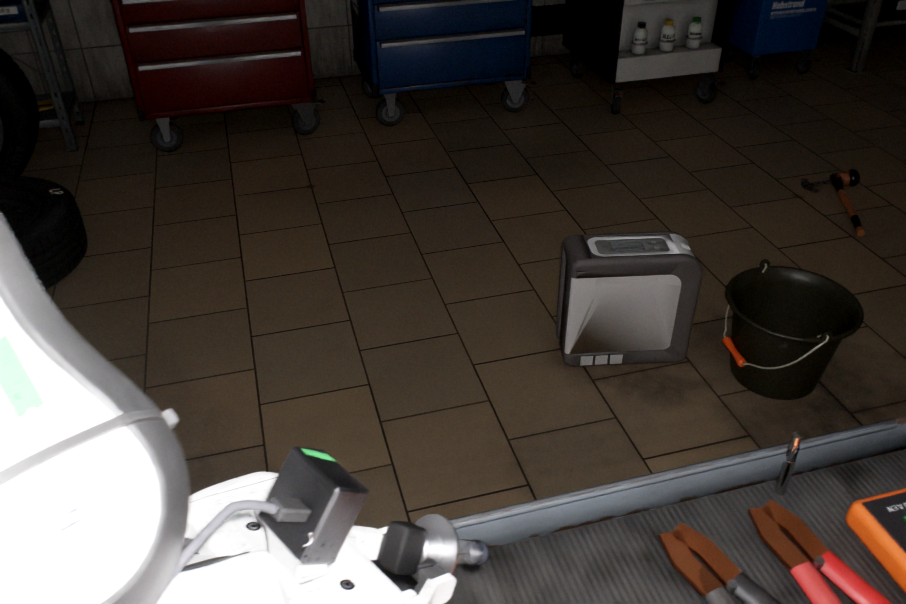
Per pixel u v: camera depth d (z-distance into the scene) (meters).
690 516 0.721
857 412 2.018
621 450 1.916
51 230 2.435
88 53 3.632
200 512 0.453
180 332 2.305
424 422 1.998
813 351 1.930
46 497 0.231
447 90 3.842
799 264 2.577
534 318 2.349
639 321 2.080
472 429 1.977
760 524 0.688
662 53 3.480
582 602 0.650
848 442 0.755
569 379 2.128
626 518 0.719
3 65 2.749
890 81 3.905
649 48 3.535
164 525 0.259
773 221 2.802
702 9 3.509
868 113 3.581
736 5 3.906
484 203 2.922
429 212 2.870
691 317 2.083
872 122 3.499
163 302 2.426
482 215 2.850
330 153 3.276
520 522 0.688
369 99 3.755
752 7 3.790
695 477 0.720
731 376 2.133
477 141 3.363
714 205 2.899
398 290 2.471
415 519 1.753
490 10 3.277
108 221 2.832
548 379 2.128
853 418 2.000
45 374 0.246
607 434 1.960
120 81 3.736
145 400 0.275
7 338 0.243
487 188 3.017
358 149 3.306
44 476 0.233
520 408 2.037
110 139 3.403
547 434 1.961
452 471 1.866
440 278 2.523
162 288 2.487
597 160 3.208
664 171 3.124
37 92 3.664
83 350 0.261
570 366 2.171
